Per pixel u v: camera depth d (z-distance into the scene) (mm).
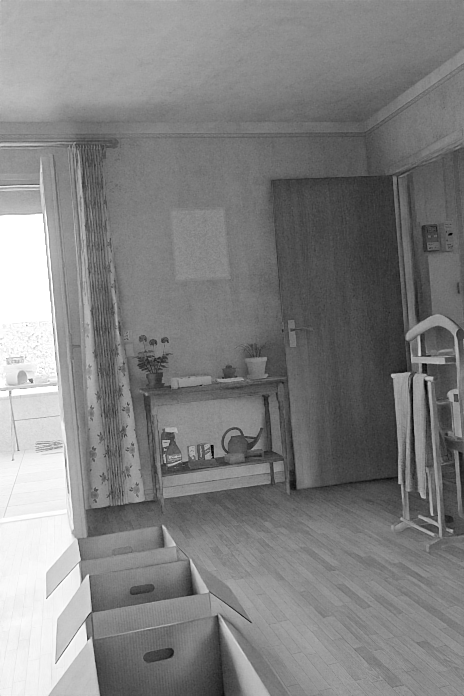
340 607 2520
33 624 2596
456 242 5026
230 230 4584
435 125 3967
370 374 4460
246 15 3056
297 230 4357
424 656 2103
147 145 4439
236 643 1652
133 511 4199
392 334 4486
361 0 3003
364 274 4445
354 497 4096
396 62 3761
